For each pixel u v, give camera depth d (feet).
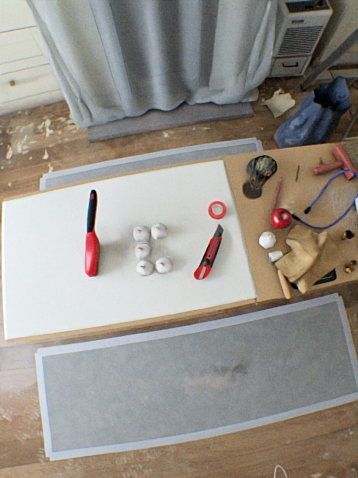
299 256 2.854
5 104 5.956
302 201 3.135
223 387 4.826
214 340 5.047
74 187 3.222
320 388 4.770
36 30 4.499
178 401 4.772
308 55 5.873
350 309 5.135
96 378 4.891
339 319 5.082
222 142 6.105
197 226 3.073
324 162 3.266
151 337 5.073
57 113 6.429
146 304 2.869
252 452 4.526
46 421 4.688
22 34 4.511
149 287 2.913
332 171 3.234
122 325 2.818
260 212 3.106
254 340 5.030
